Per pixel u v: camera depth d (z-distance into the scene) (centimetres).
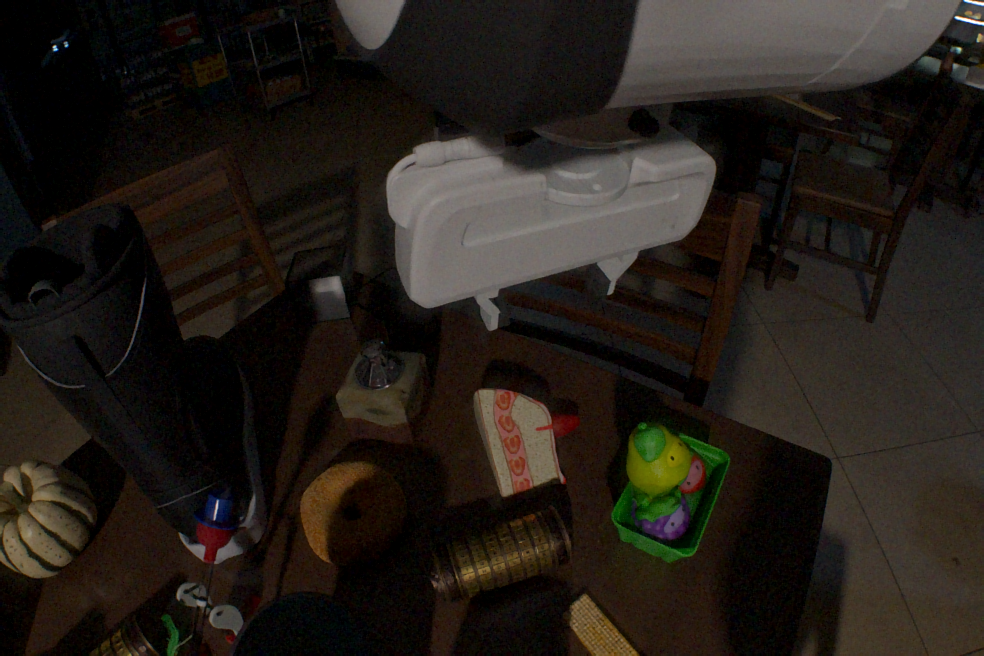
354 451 51.5
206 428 37.8
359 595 39.2
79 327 26.5
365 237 236.1
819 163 168.4
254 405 57.3
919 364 143.8
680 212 30.3
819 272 189.1
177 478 35.1
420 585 39.8
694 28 7.6
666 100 10.7
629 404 53.6
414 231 23.7
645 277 194.9
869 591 92.2
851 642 84.5
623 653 33.2
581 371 58.1
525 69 7.2
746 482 44.3
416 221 23.3
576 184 25.0
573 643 34.9
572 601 37.7
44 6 614.4
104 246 27.7
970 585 86.3
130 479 49.0
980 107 268.6
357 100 440.7
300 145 355.5
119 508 46.0
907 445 120.9
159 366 32.0
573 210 26.8
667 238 31.6
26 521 35.3
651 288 189.2
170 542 43.0
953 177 259.5
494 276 27.6
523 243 26.7
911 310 165.3
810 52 9.2
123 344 29.2
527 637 35.6
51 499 37.8
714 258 63.1
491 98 8.2
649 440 36.9
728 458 41.2
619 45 7.3
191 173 90.4
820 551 102.6
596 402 54.3
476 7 6.5
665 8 6.9
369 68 493.9
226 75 511.8
